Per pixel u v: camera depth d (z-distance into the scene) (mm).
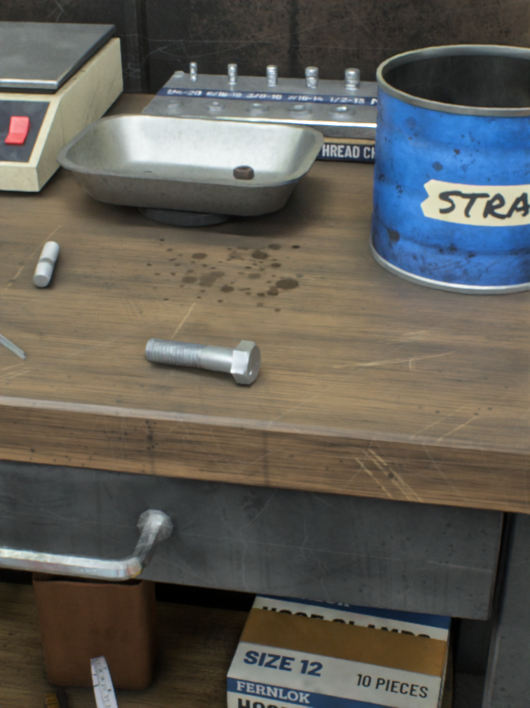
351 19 940
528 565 583
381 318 621
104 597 1098
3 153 773
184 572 618
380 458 528
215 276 666
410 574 590
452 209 623
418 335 604
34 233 725
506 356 584
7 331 611
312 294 647
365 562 591
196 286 657
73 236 720
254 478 548
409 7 926
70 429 553
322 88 894
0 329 613
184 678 1179
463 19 924
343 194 778
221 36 967
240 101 866
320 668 1058
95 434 552
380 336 603
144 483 591
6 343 598
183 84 906
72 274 672
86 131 769
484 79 707
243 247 704
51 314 628
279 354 587
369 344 596
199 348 564
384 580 595
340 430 527
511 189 612
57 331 611
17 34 916
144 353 589
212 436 540
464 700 1175
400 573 591
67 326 616
